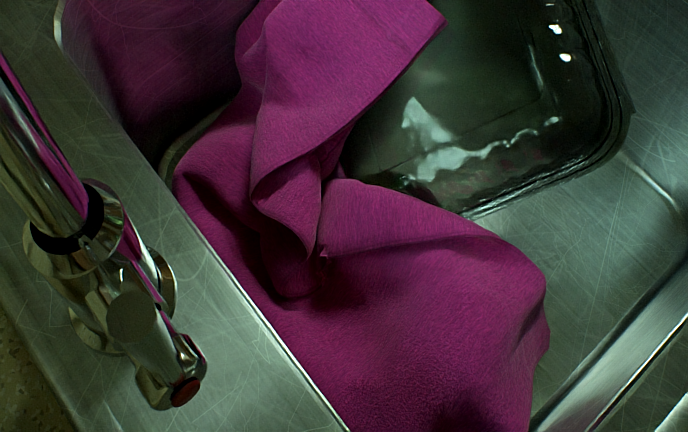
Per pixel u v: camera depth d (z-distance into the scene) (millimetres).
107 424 320
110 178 378
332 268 531
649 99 546
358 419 459
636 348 393
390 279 489
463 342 443
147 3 494
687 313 347
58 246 295
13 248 360
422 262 475
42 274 276
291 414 323
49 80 406
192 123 606
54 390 328
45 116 396
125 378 331
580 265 554
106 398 327
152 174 380
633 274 551
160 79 548
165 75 549
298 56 537
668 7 492
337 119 503
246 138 549
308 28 531
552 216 573
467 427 447
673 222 571
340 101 512
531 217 573
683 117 529
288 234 505
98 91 480
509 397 448
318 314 515
